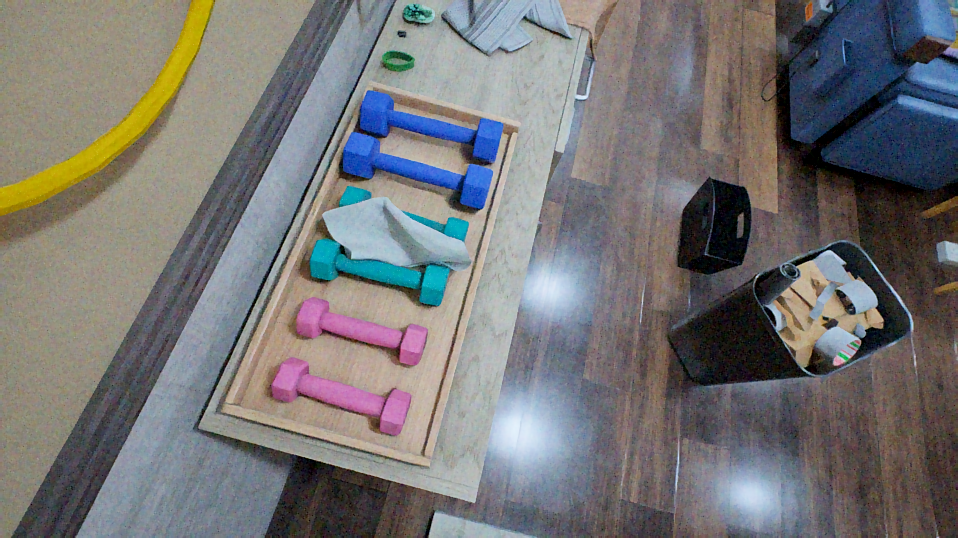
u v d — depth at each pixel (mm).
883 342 1122
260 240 682
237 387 587
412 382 640
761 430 1488
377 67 855
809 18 1826
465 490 607
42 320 364
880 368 1615
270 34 566
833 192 1886
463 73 872
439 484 607
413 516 1291
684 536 1346
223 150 535
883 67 1481
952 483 1490
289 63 607
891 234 1838
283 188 711
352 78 868
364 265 650
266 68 577
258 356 620
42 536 397
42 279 354
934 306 1734
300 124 709
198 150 492
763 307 1155
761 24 2225
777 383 1553
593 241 1680
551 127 847
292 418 606
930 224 1879
